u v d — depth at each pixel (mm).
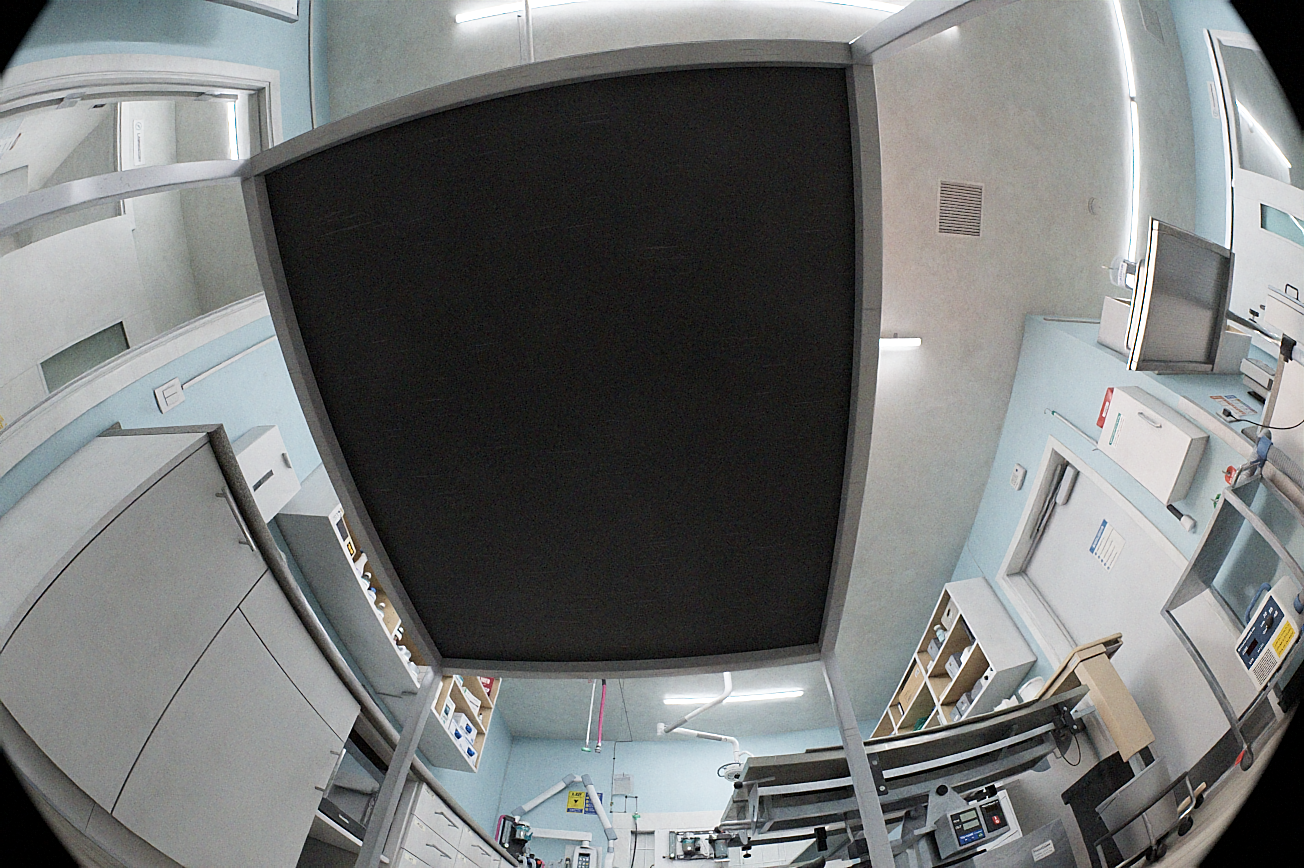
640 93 545
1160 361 694
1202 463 1032
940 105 1802
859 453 724
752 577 879
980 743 1193
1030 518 2234
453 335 692
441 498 821
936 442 2585
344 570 1726
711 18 1717
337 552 1684
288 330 660
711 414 736
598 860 2931
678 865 2853
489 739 3538
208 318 1313
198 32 910
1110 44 1404
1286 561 379
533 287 660
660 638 961
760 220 612
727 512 814
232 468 844
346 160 577
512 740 4053
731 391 719
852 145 556
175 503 683
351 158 576
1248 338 1211
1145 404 1269
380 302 671
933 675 2747
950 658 2516
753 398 723
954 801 1055
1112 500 1691
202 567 731
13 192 1125
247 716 745
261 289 2281
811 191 591
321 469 1931
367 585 1869
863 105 510
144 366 1015
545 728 3995
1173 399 1204
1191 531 1061
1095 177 1824
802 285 647
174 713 544
